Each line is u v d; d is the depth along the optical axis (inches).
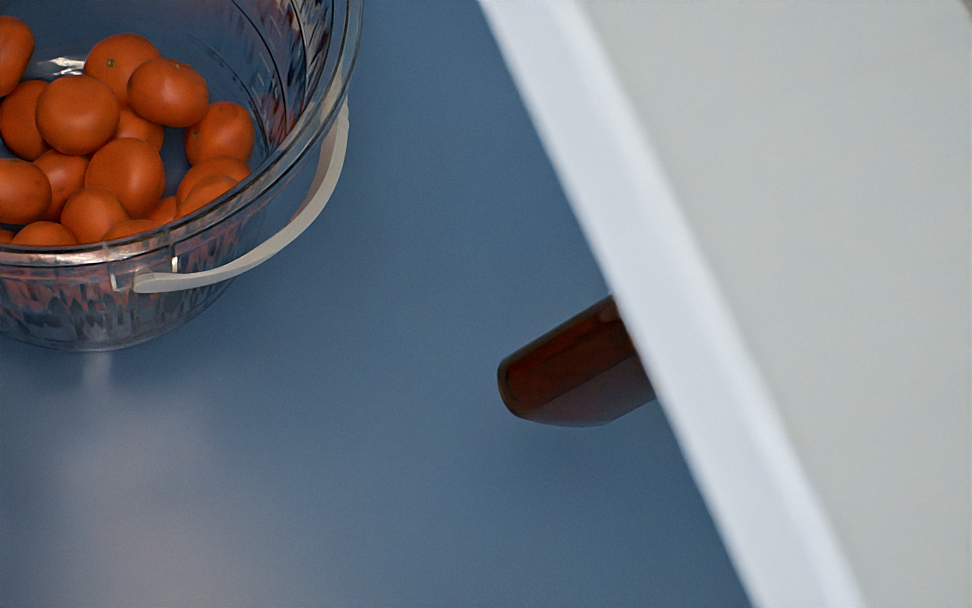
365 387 39.65
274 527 37.97
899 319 4.72
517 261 41.62
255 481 38.30
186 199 35.47
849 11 5.10
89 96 37.57
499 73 43.61
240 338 39.56
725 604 39.15
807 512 4.47
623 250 5.07
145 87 38.27
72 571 36.76
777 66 4.98
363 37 43.31
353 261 40.84
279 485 38.36
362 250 40.99
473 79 43.40
